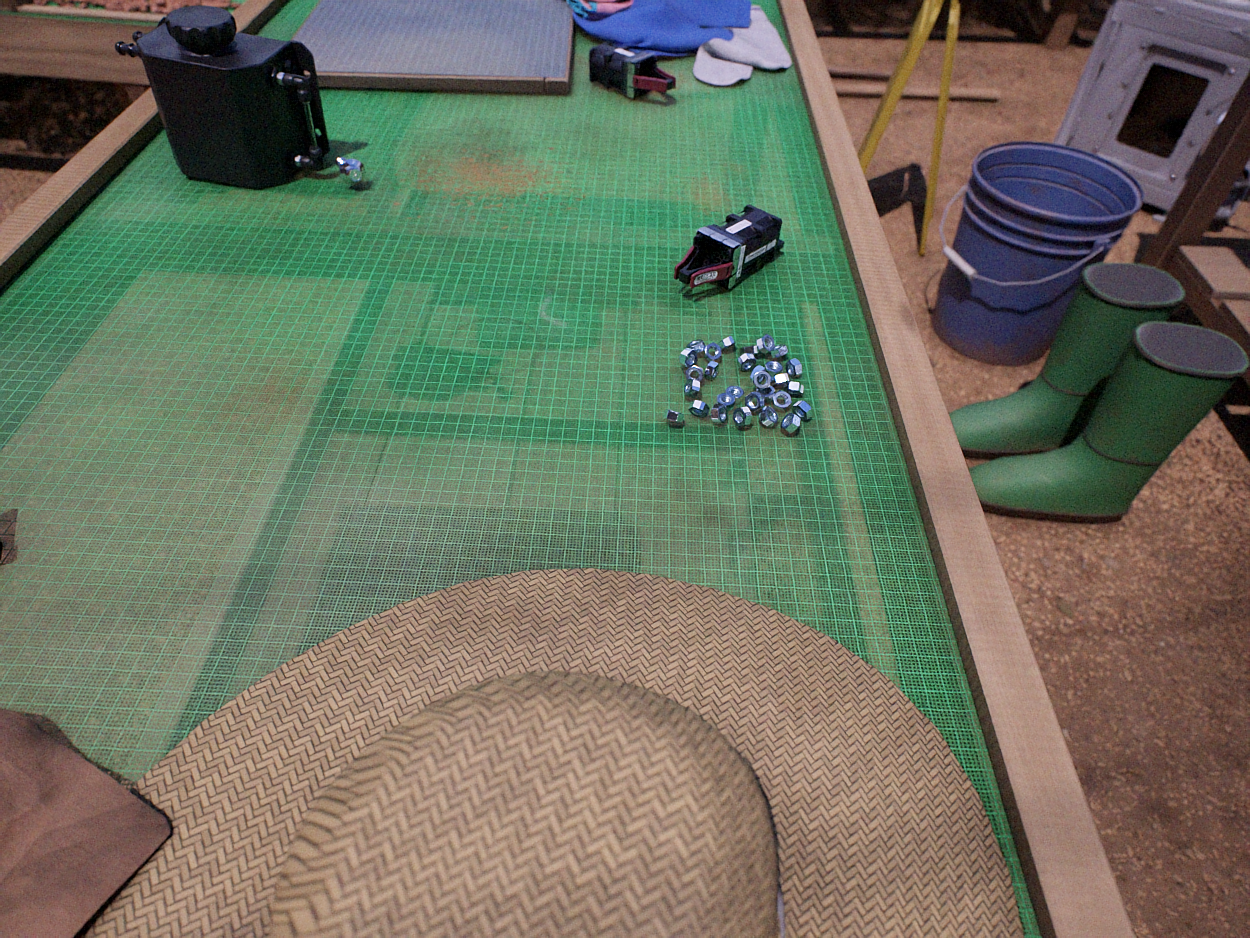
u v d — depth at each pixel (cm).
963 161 239.6
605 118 95.2
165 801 38.7
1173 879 102.8
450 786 28.1
